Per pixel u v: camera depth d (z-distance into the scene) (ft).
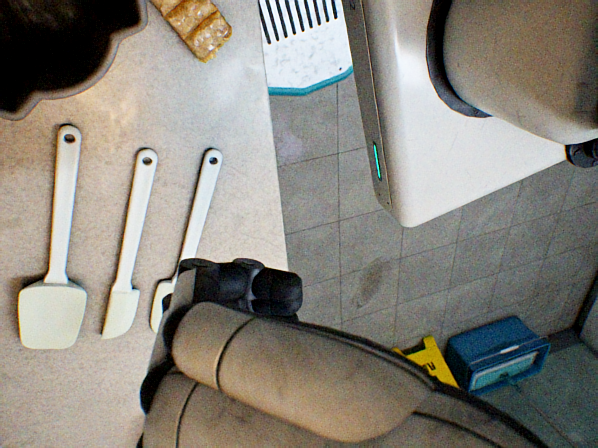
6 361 1.635
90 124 1.295
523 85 1.055
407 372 0.430
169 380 0.530
